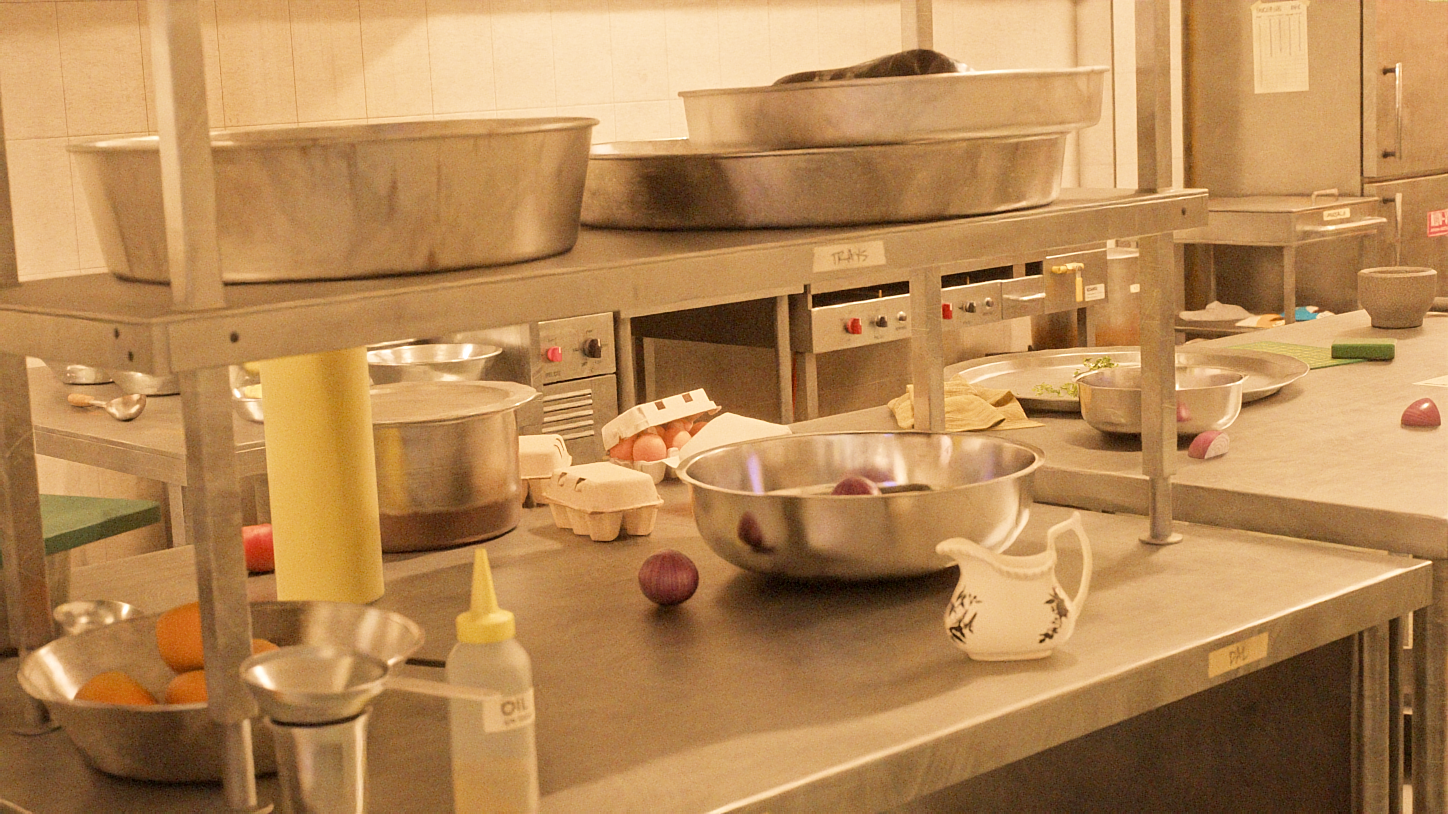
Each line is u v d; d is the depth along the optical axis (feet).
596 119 6.298
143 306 5.333
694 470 7.879
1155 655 6.441
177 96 5.118
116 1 16.534
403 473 8.224
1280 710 7.883
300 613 6.487
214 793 5.590
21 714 6.384
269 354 5.242
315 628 6.457
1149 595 7.145
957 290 19.403
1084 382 9.448
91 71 16.446
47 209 16.303
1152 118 7.641
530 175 5.958
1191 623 6.777
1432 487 7.979
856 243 6.553
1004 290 19.830
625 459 9.515
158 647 6.043
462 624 5.199
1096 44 23.966
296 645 6.455
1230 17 24.779
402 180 5.710
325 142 5.608
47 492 16.488
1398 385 10.306
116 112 16.608
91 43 16.427
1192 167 25.435
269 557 8.035
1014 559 6.570
